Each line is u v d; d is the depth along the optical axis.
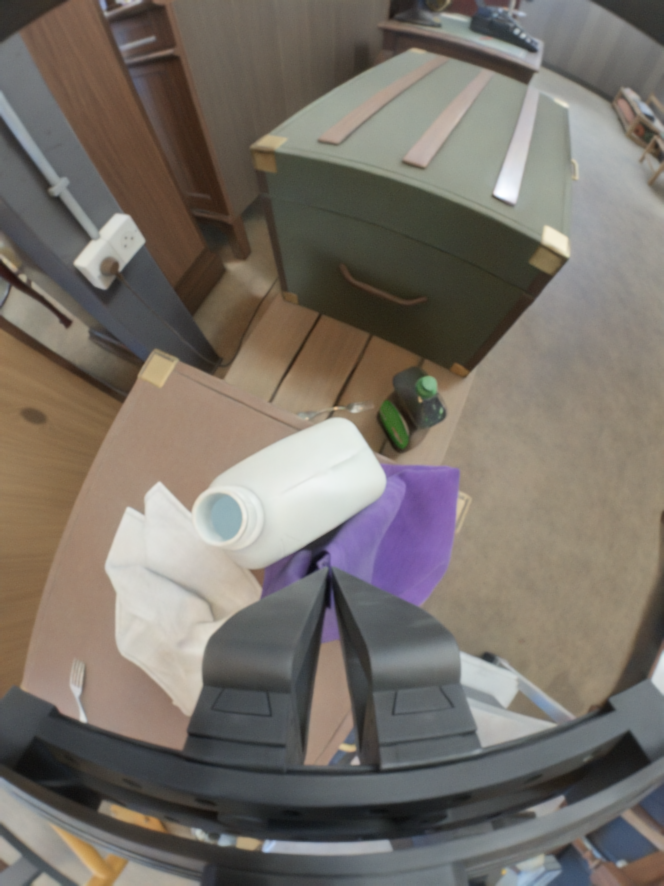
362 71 0.954
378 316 0.694
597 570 0.911
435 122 0.390
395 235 0.460
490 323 0.540
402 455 0.720
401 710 0.053
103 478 0.367
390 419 0.647
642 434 1.008
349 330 0.783
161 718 0.304
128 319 0.607
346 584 0.108
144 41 0.319
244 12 0.365
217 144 0.681
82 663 0.316
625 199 1.341
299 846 0.307
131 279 0.557
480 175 0.366
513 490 0.976
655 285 1.176
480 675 0.667
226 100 0.585
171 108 0.541
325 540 0.300
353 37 0.724
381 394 0.749
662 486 0.963
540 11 1.195
